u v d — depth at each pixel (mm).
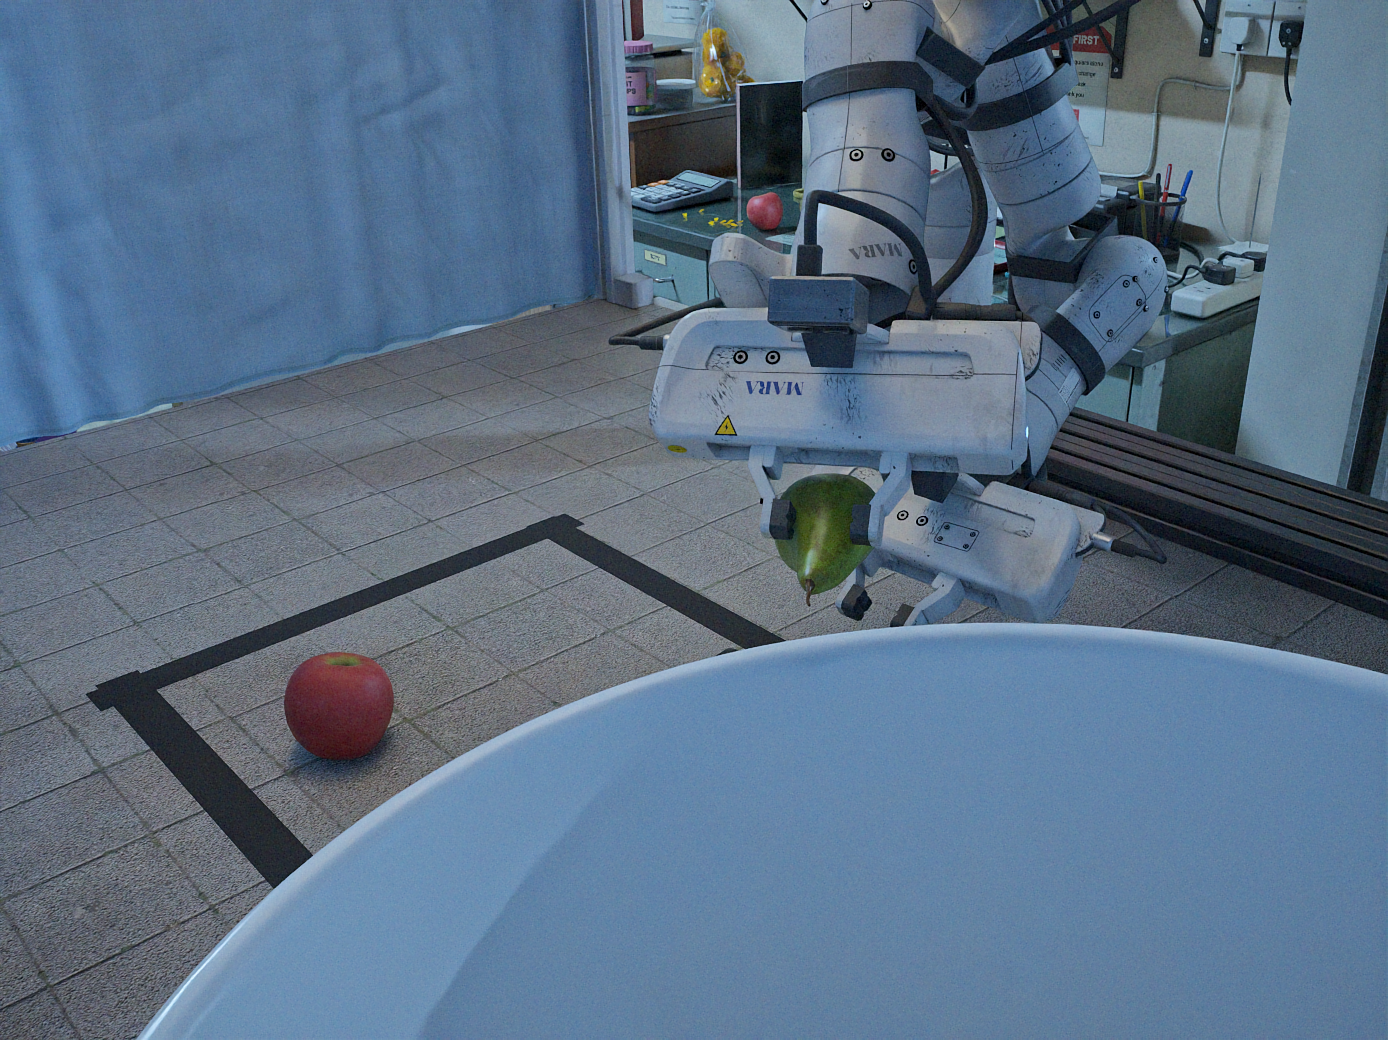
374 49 1530
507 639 1023
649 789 293
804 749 307
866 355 713
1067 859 323
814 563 688
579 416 1435
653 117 2867
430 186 1635
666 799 296
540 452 1349
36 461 1360
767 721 301
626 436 1382
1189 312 1995
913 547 878
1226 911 315
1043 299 966
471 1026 277
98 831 828
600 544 1162
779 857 316
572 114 1716
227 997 214
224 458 1355
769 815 311
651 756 290
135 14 1344
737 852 311
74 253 1380
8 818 842
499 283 1726
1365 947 301
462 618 1053
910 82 736
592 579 1106
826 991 337
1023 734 311
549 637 1024
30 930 751
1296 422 1860
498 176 1676
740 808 307
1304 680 287
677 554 1142
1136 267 923
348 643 1023
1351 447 1759
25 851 813
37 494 1287
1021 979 339
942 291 724
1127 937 328
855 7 745
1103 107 2483
